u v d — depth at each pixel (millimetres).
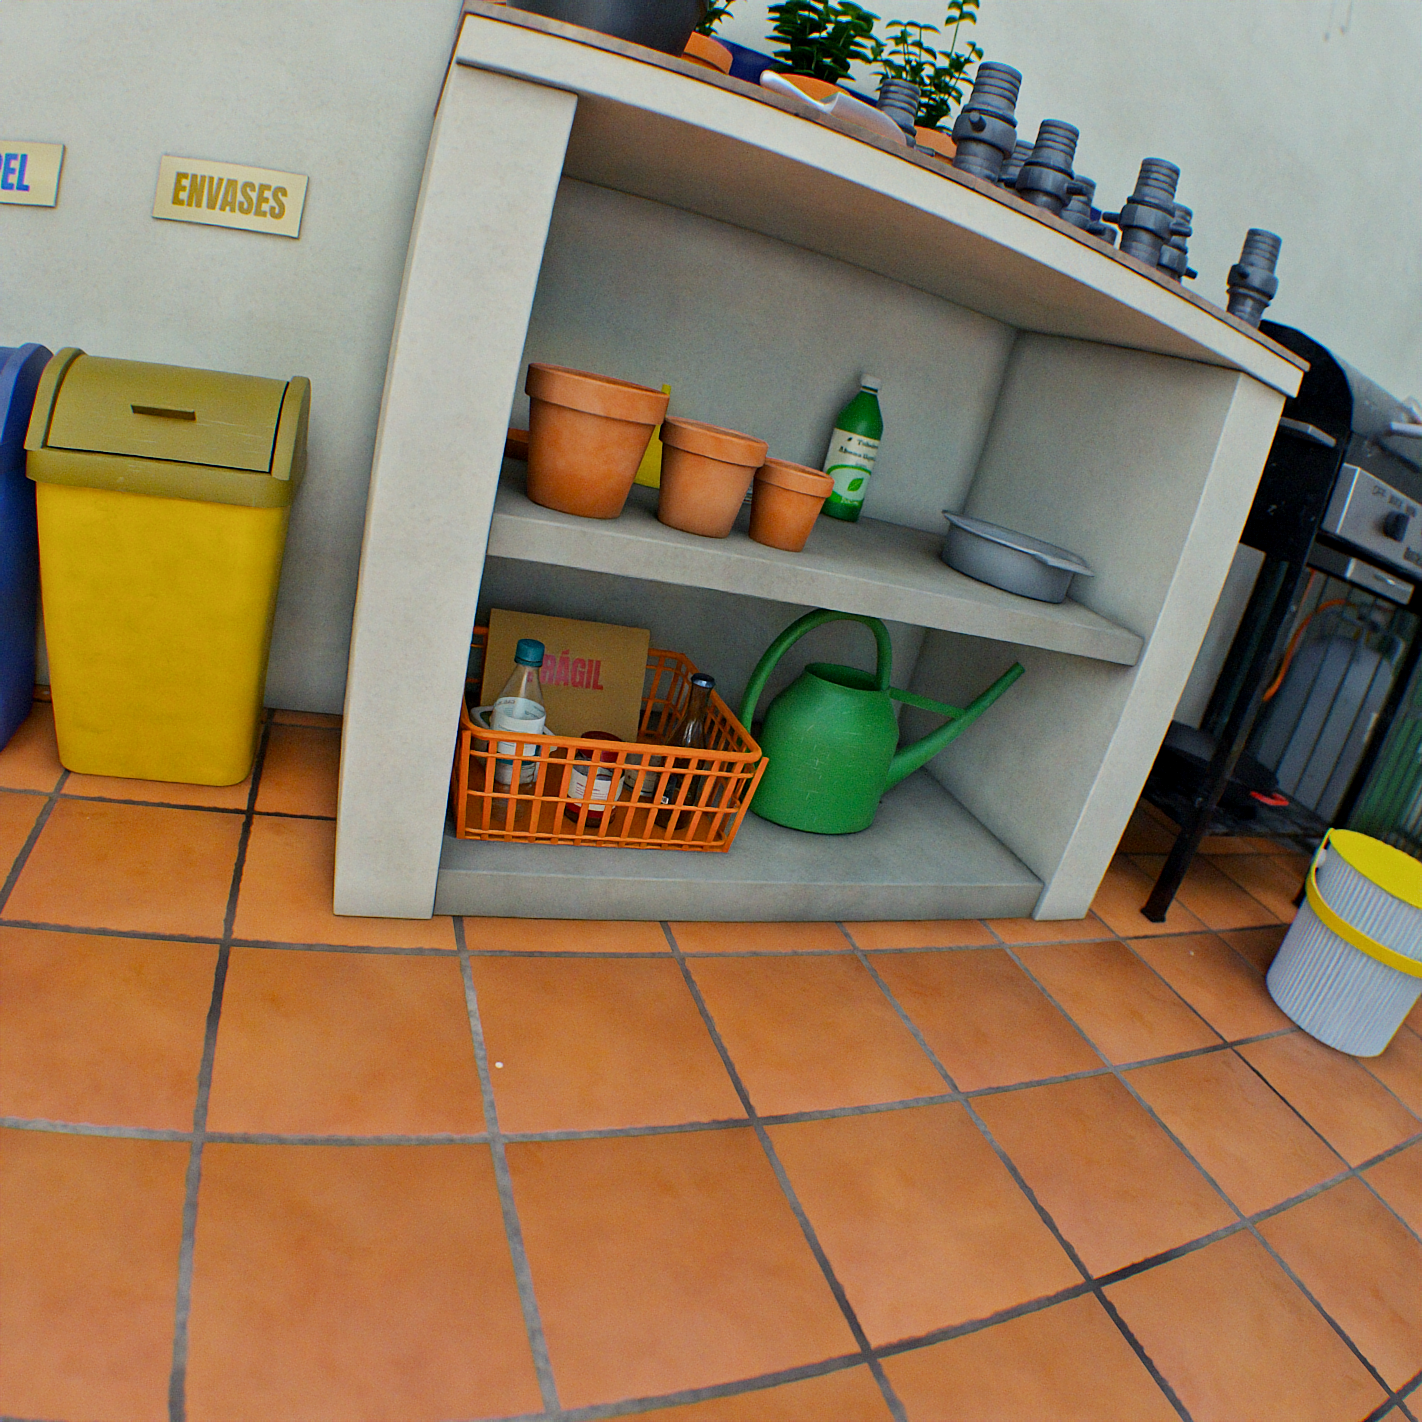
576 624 1309
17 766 987
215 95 950
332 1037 780
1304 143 1461
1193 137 1389
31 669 1083
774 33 1133
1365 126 1486
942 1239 736
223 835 1003
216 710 1041
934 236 913
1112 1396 600
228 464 931
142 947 800
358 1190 643
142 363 931
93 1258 508
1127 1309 687
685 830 1177
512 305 746
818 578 965
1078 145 1337
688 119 707
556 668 1307
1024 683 1387
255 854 989
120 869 889
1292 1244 780
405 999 854
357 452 1210
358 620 819
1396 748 1895
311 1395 482
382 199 1080
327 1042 773
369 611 817
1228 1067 1064
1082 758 1258
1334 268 1610
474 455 790
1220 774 1307
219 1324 504
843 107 766
